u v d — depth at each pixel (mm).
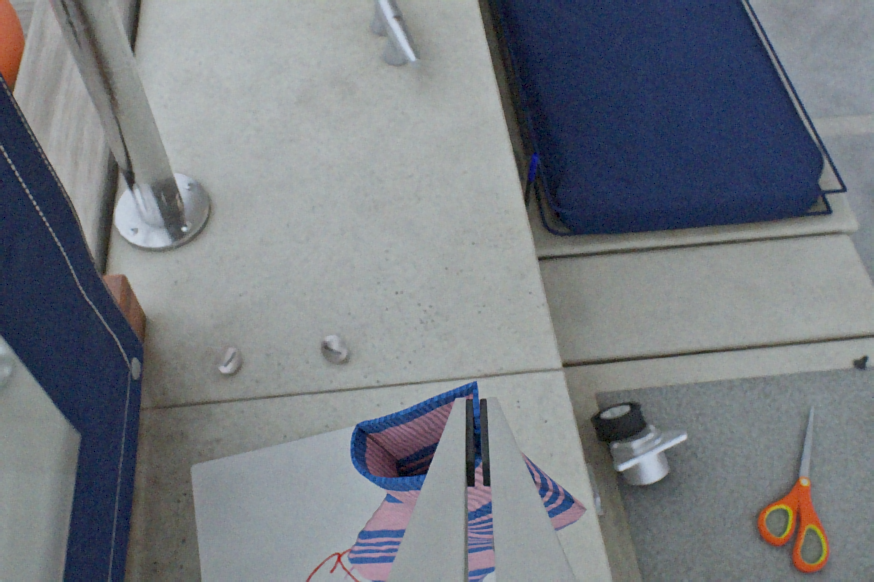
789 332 1060
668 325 1062
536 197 1167
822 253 1132
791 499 926
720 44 1279
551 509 256
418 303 665
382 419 257
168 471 582
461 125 778
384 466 270
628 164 1137
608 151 1148
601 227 1119
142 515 564
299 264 685
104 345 520
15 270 393
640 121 1180
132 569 544
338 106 789
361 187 733
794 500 926
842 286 1101
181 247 692
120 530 520
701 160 1143
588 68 1241
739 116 1189
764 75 1245
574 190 1111
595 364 1034
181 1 874
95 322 507
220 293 667
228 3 873
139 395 587
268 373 627
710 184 1122
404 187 734
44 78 776
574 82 1223
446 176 742
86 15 520
